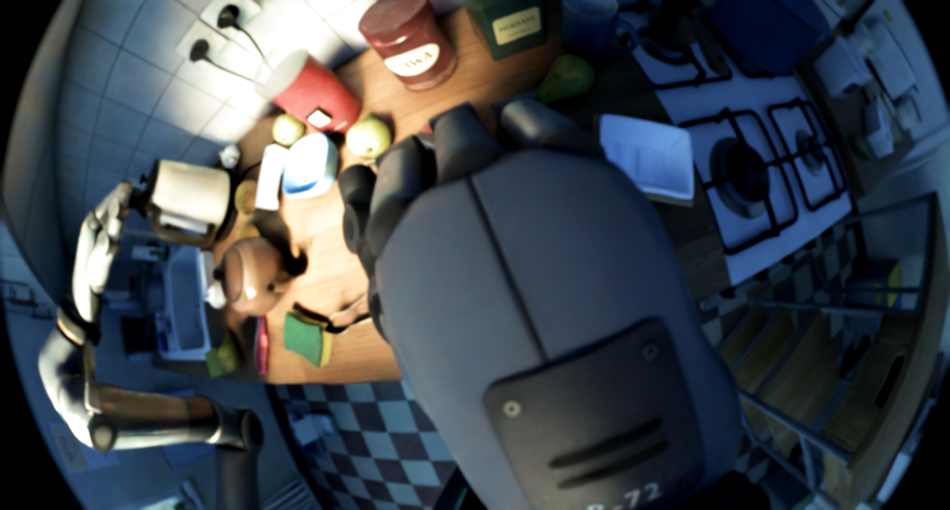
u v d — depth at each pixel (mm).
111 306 452
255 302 317
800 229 266
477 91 362
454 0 378
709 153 325
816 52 211
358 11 341
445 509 469
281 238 413
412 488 1166
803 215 266
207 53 246
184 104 307
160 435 99
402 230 56
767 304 812
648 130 265
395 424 1239
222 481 177
